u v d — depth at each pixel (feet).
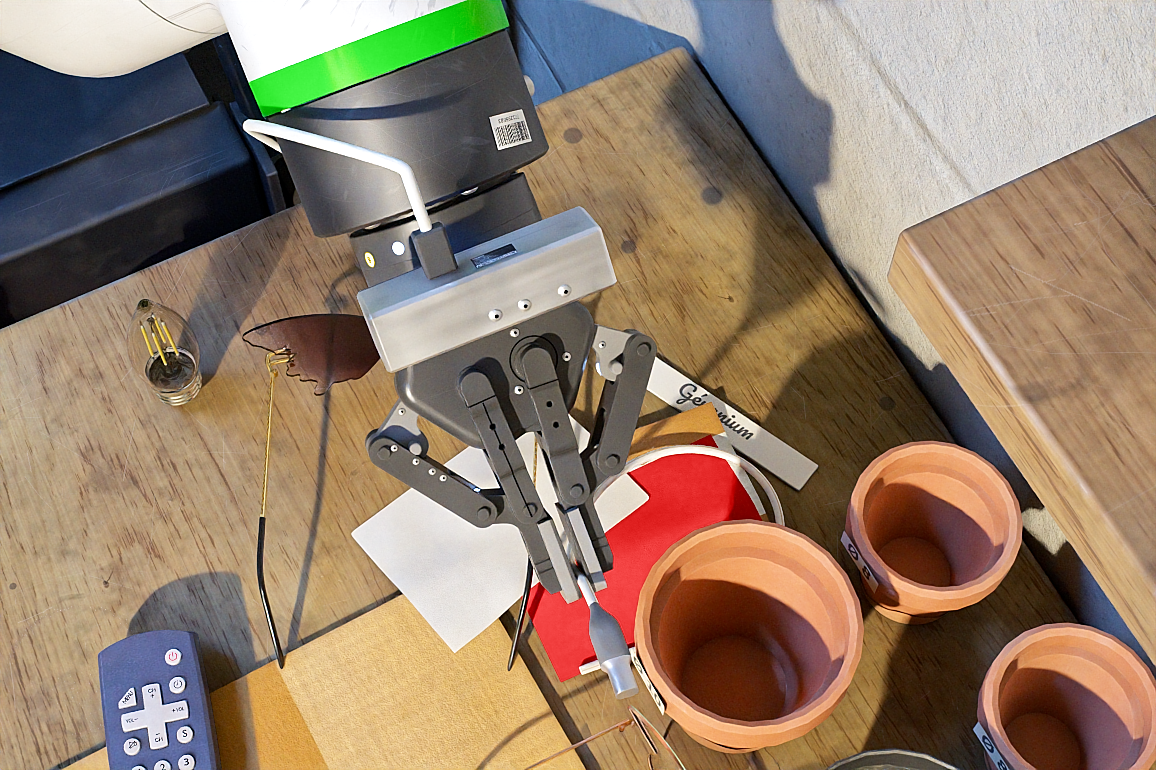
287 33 2.176
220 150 5.771
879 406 3.084
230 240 3.232
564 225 2.159
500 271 2.117
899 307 3.085
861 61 2.826
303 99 2.202
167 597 2.913
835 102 2.976
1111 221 1.350
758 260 3.220
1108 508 1.240
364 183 2.212
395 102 2.182
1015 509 2.730
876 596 2.838
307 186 2.274
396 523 2.971
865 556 2.698
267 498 2.996
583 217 2.163
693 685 2.830
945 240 1.341
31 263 5.652
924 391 3.138
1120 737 2.661
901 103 2.761
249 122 2.235
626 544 2.926
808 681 2.716
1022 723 2.804
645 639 2.568
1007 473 2.967
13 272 5.645
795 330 3.153
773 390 3.097
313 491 3.003
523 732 2.794
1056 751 2.783
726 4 3.228
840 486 3.013
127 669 2.764
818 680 2.650
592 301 3.178
